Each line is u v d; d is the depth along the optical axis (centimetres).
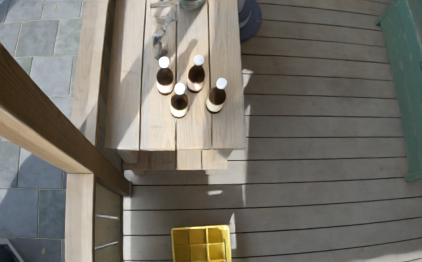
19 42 214.6
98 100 111.6
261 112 221.8
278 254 199.4
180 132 123.0
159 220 196.3
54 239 185.9
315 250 202.3
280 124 221.3
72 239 98.5
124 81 125.6
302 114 225.1
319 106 228.3
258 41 235.8
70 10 225.4
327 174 216.2
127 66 127.3
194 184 205.1
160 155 166.2
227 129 125.4
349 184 216.2
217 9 138.7
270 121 221.0
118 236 168.4
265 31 238.8
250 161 212.3
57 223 188.2
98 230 123.2
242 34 230.3
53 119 67.7
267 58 233.1
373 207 214.1
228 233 172.8
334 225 207.9
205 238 195.5
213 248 194.5
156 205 198.3
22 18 219.6
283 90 228.0
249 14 229.2
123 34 130.7
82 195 102.4
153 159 165.2
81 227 99.8
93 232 101.2
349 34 248.1
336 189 214.2
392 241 209.4
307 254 201.1
